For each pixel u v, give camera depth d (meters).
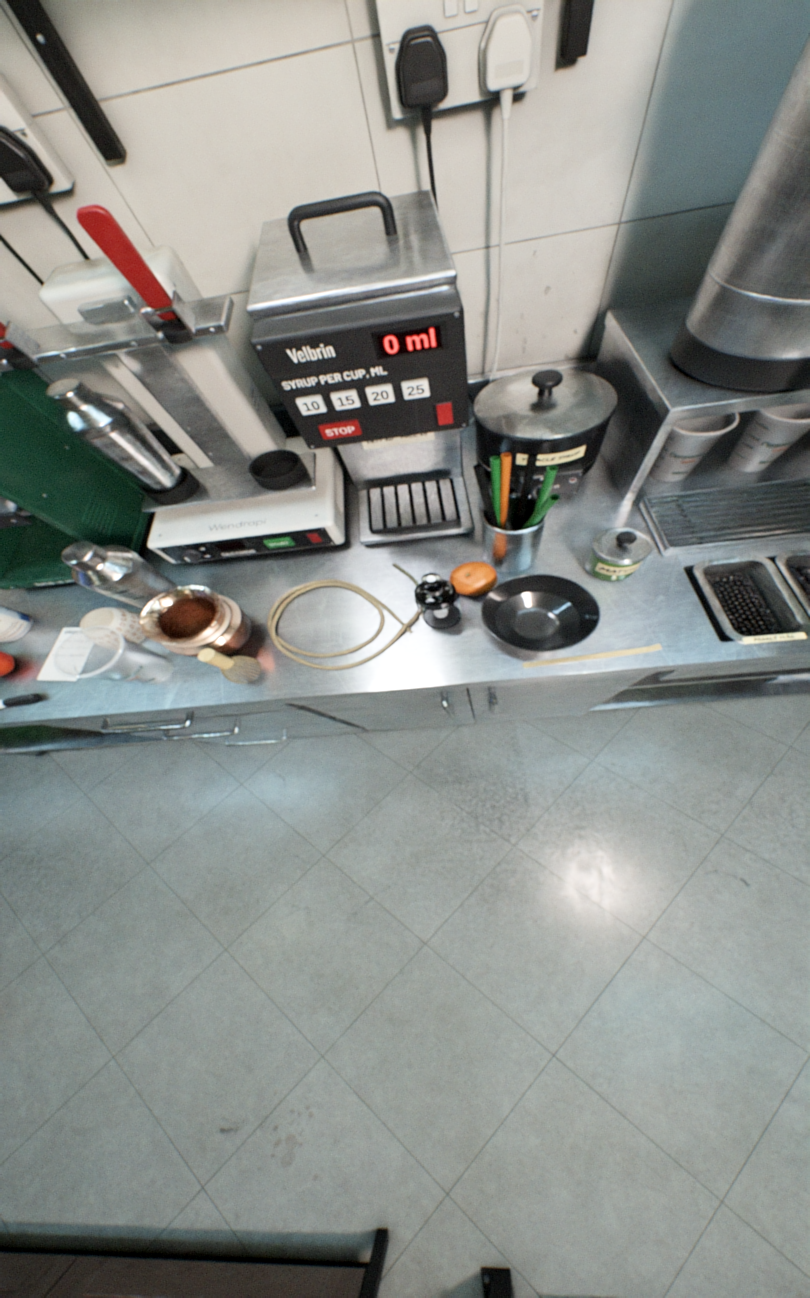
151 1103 1.088
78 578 0.570
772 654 0.560
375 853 1.293
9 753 1.436
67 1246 0.988
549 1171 0.946
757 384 0.509
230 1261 0.938
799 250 0.393
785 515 0.637
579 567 0.662
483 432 0.646
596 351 0.745
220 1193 0.996
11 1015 1.218
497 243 0.583
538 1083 1.014
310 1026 1.119
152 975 1.219
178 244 0.562
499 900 1.195
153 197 0.516
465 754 1.396
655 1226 0.891
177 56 0.418
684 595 0.617
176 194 0.515
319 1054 1.090
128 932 1.279
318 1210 0.964
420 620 0.655
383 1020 1.106
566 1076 1.013
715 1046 1.004
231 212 0.534
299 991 1.157
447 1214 0.936
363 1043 1.089
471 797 1.332
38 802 1.510
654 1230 0.889
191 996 1.183
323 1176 0.988
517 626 0.619
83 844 1.420
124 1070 1.126
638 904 1.150
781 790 1.232
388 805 1.353
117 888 1.341
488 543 0.611
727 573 0.664
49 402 0.649
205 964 1.215
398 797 1.360
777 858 1.158
